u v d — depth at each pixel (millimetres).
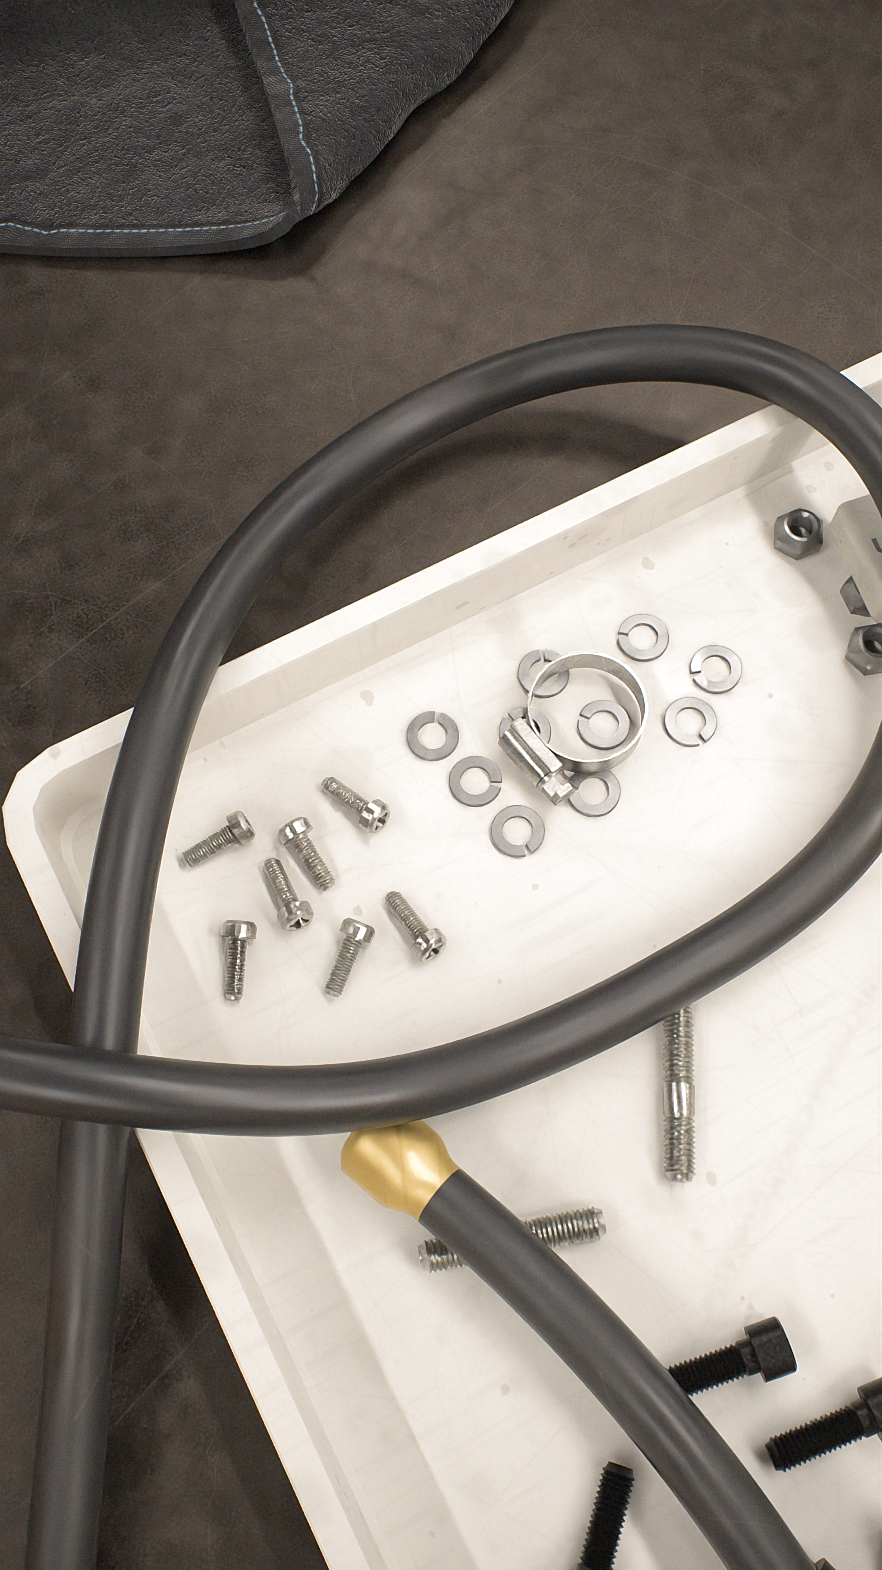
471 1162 351
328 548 416
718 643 400
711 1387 327
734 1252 344
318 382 436
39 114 468
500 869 377
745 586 406
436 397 408
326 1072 320
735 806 383
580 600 405
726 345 390
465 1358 336
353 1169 332
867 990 366
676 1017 356
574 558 401
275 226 443
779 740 390
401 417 405
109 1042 320
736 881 376
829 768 387
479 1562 321
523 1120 355
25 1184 354
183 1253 348
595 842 380
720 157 465
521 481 423
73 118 467
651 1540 322
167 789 341
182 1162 327
